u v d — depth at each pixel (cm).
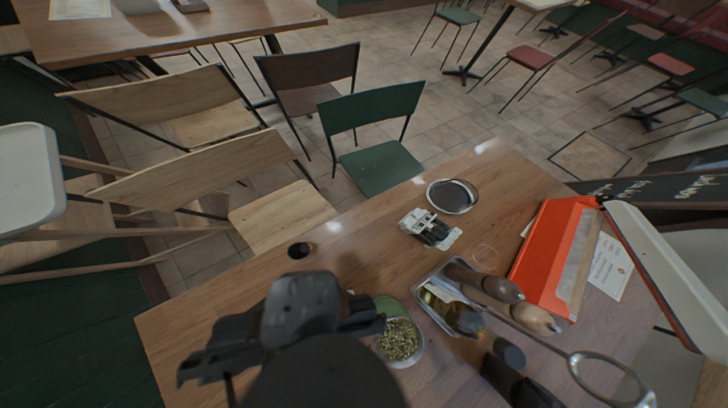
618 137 177.6
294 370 6.2
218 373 12.3
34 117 98.0
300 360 6.6
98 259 76.8
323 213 70.7
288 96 97.5
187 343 29.8
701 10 158.5
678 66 160.7
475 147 55.4
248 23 74.1
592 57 249.2
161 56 102.5
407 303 35.3
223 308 32.3
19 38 97.6
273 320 9.4
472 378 31.3
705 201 52.5
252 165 52.6
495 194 48.5
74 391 51.5
